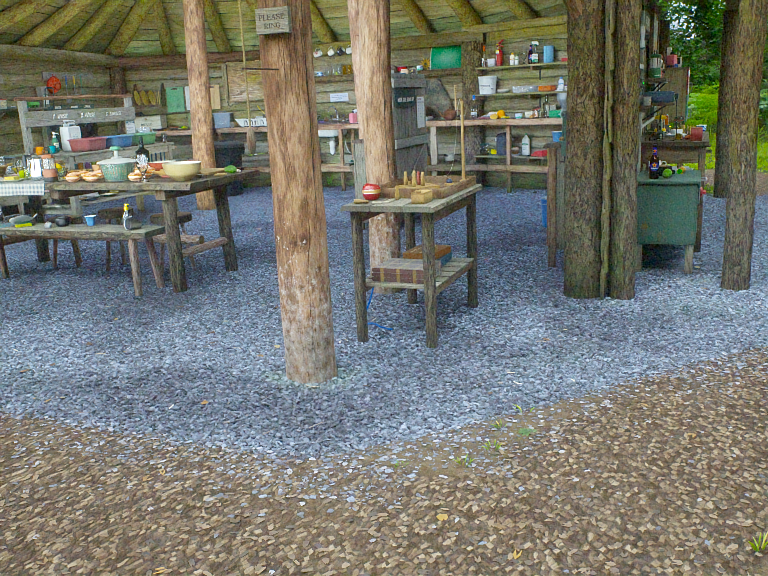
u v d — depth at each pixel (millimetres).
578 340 3856
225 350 4026
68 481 2623
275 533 2247
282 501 2428
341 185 11094
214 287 5325
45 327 4517
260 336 4160
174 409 3212
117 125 11063
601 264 4603
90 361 3876
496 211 8081
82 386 3526
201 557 2148
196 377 3583
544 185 9654
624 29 4198
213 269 5909
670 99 5535
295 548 2173
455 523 2262
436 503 2374
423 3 9667
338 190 10599
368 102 4651
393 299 4789
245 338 4169
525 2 9132
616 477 2481
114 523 2341
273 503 2423
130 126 9101
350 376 3505
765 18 4266
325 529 2263
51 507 2452
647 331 3934
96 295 5238
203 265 6057
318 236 3312
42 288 5518
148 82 11103
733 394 3094
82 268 6168
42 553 2198
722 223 6847
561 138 4939
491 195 9359
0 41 9425
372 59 4578
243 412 3153
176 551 2181
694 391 3141
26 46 9385
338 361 3699
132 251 5127
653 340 3873
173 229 5138
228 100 10857
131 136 8444
